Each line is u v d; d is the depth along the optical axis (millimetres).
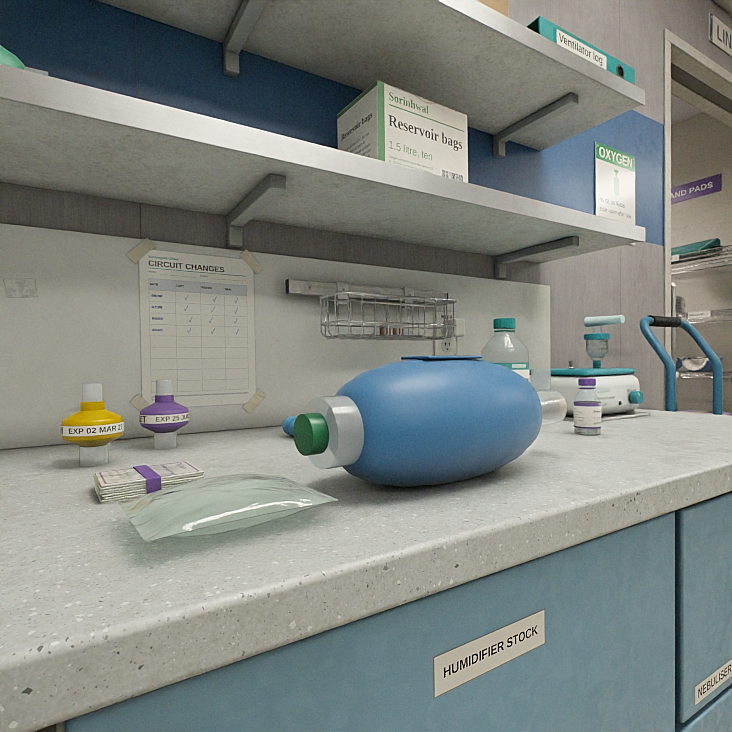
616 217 1455
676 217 3188
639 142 1527
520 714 377
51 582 253
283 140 601
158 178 662
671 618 500
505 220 883
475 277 1146
